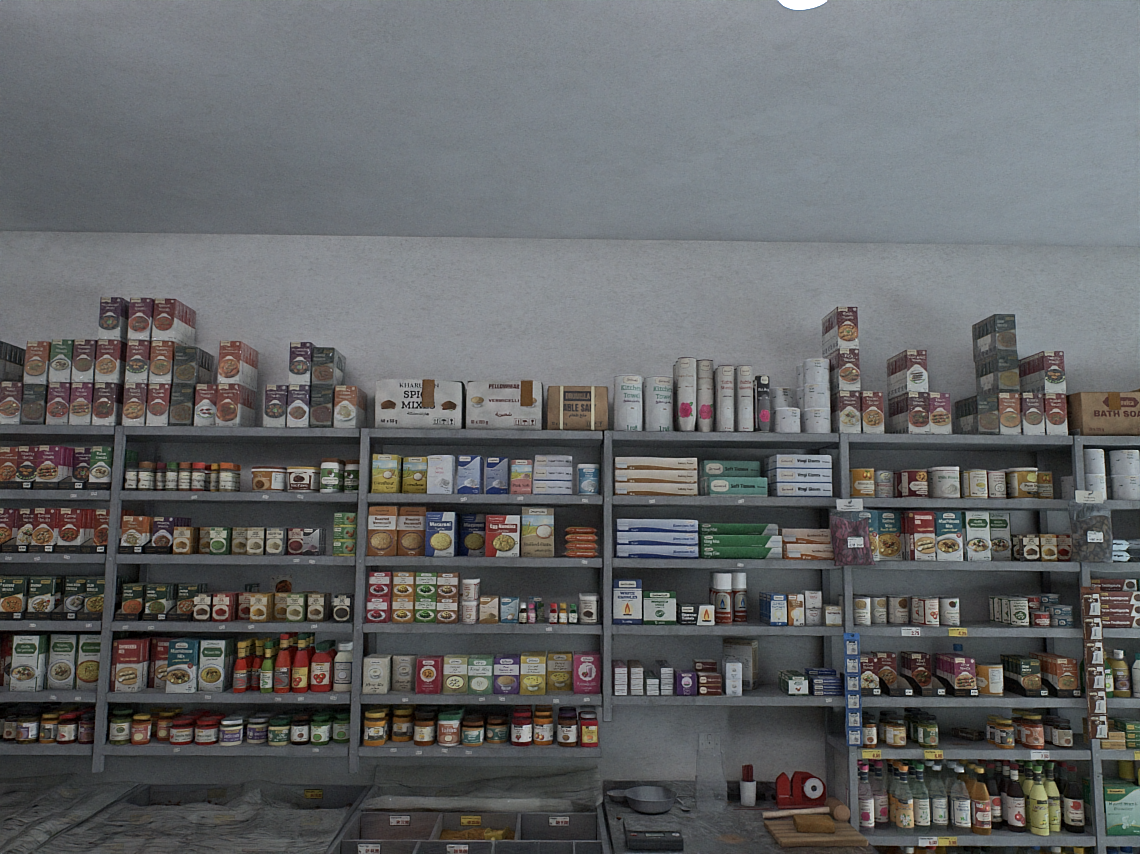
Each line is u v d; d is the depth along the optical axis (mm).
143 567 3782
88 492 3531
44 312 3933
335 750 3433
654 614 3527
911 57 2478
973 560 3573
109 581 3490
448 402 3620
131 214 3751
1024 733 3520
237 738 3453
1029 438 3621
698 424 3687
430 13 2289
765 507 3773
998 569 3558
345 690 3512
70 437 3686
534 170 3265
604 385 3938
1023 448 3799
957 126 2889
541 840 3058
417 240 4000
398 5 2256
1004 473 3667
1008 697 3508
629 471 3596
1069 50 2436
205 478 3651
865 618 3539
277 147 3090
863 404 3643
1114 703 3504
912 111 2791
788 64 2520
